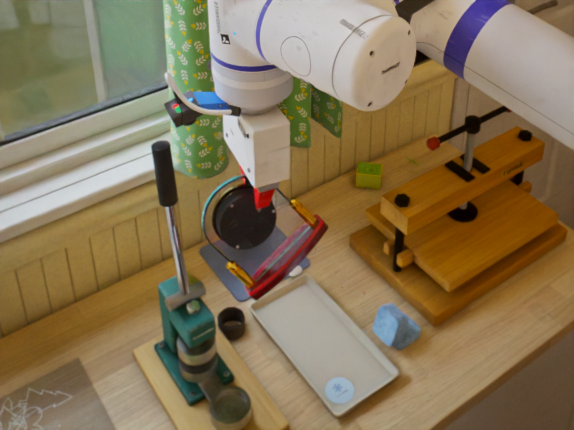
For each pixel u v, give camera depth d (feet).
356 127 5.568
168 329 4.008
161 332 4.325
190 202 4.856
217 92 2.935
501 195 4.963
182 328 3.764
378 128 5.718
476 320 4.412
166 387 3.939
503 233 4.656
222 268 4.739
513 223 4.733
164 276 4.693
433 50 2.716
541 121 2.488
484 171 4.615
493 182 4.692
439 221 4.745
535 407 4.841
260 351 4.216
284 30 2.522
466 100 6.202
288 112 4.481
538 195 7.747
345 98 2.420
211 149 4.242
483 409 4.362
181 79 4.040
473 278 4.557
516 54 2.506
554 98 2.422
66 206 4.118
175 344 4.039
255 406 3.847
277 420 3.781
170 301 3.776
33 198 4.153
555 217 4.790
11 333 4.315
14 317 4.373
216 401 3.759
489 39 2.561
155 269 4.743
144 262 4.814
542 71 2.453
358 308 4.484
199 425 3.755
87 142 4.500
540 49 2.485
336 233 5.031
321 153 5.437
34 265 4.320
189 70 3.987
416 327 4.297
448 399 3.963
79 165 4.403
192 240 4.995
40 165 4.309
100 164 4.412
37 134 4.334
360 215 5.184
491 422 4.504
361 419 3.861
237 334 4.267
